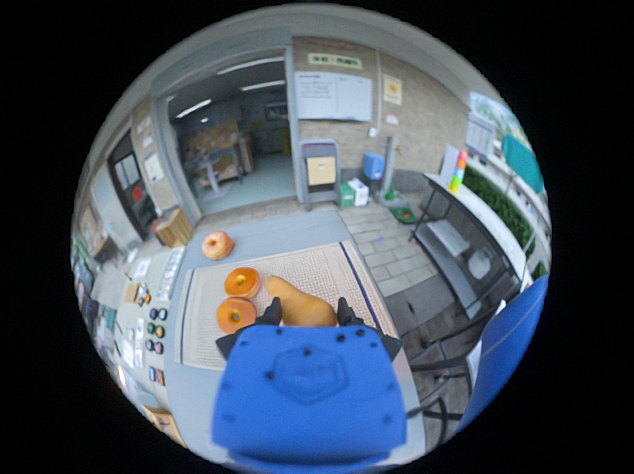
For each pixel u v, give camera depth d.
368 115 1.309
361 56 0.664
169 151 1.060
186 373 0.169
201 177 2.567
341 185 1.831
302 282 0.353
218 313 0.253
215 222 1.846
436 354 0.623
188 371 0.175
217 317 0.248
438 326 0.775
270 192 2.309
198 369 0.187
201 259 0.417
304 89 1.022
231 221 1.829
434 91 0.848
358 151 1.674
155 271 0.423
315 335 0.089
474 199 0.720
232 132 2.290
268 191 2.343
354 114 1.298
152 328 0.239
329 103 1.179
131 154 1.174
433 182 0.885
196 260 0.415
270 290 0.197
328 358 0.069
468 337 0.597
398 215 1.753
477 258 0.678
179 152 2.857
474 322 0.336
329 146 1.475
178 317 0.268
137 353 0.144
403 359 0.205
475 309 0.686
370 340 0.081
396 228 1.580
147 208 2.014
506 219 0.514
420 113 1.222
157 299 0.321
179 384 0.137
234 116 3.340
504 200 0.498
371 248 1.392
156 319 0.278
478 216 0.547
